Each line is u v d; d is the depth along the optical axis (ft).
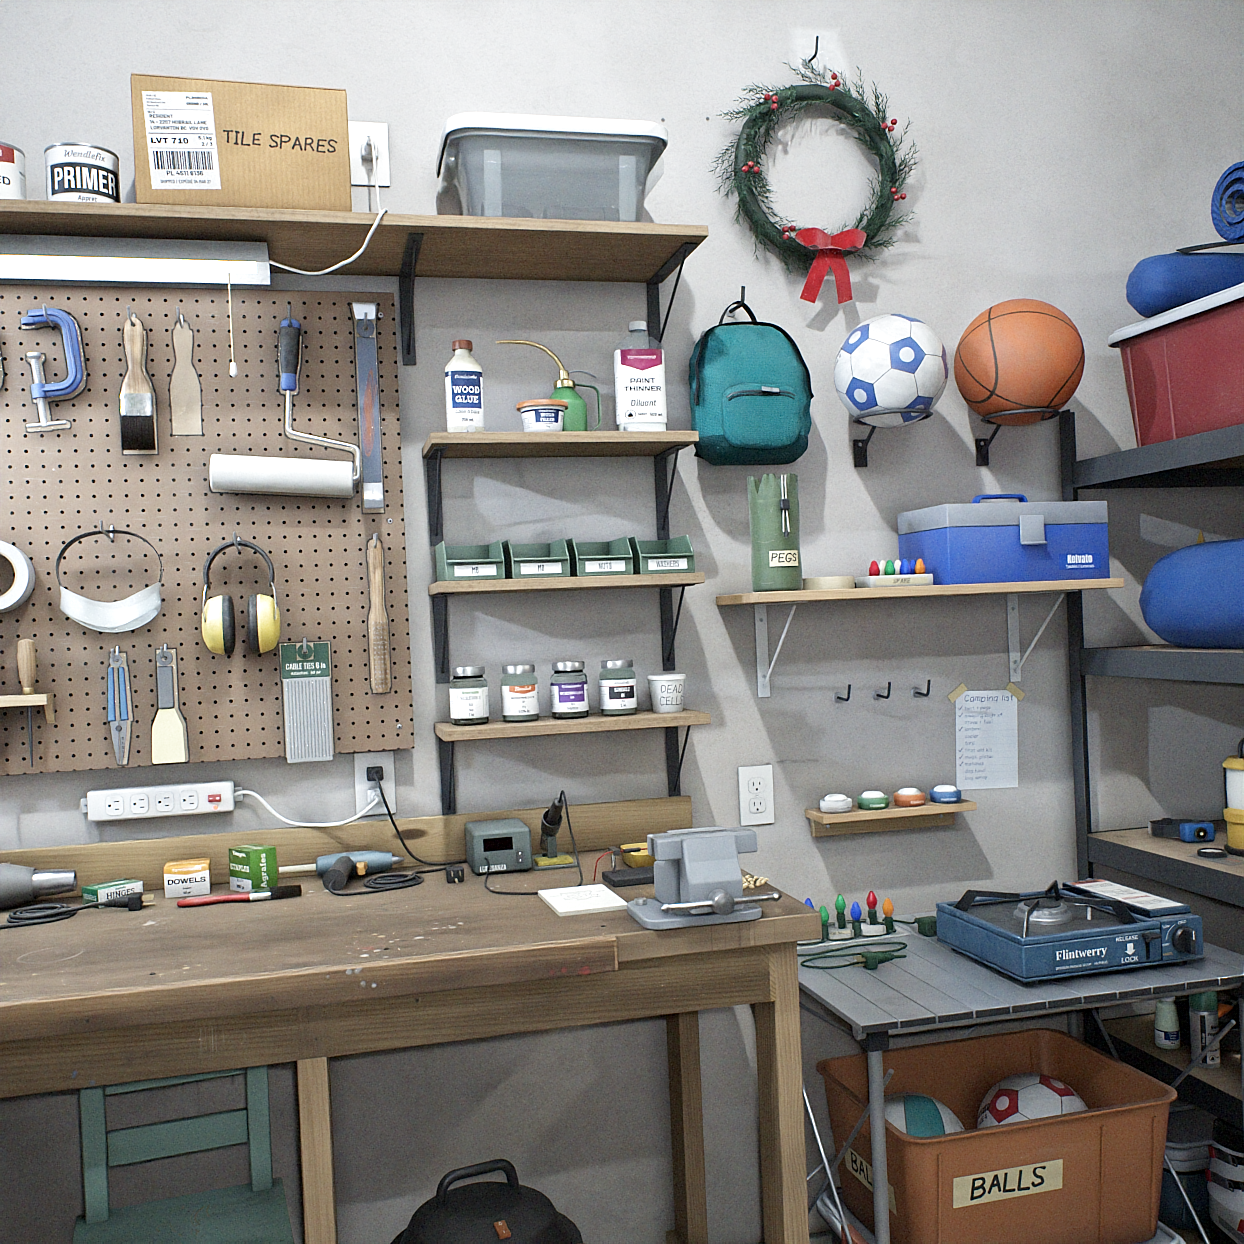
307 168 6.239
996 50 8.191
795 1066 5.672
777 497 7.051
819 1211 7.324
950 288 8.104
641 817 7.421
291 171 6.217
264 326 6.897
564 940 5.309
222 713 6.837
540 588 6.816
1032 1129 6.463
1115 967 6.386
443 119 7.295
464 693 6.903
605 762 7.525
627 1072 7.554
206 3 6.970
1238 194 7.471
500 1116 7.362
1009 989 6.271
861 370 7.224
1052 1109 7.111
